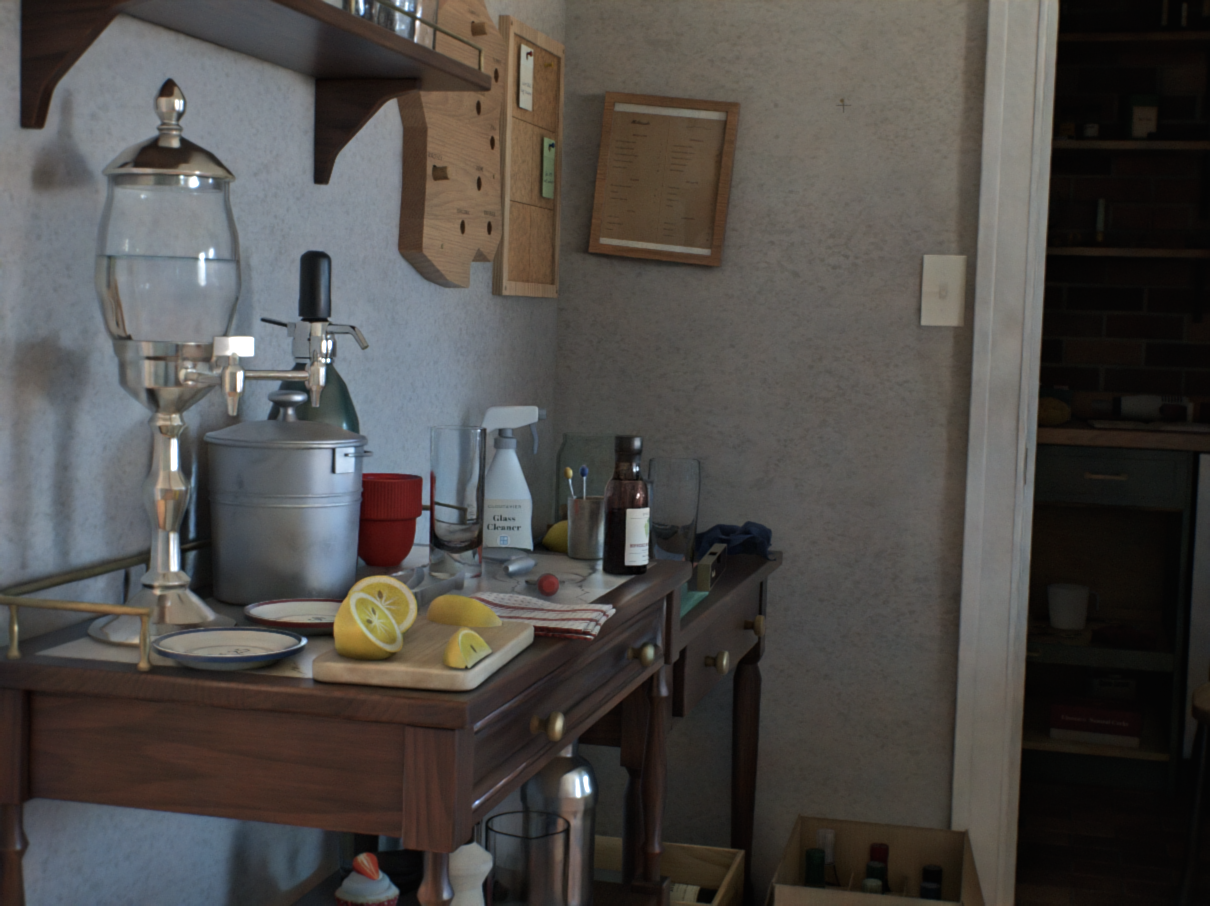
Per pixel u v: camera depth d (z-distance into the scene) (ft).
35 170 4.788
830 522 9.484
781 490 9.540
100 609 4.417
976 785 9.335
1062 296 15.816
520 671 4.555
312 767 4.327
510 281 8.753
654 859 6.667
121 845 5.417
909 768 9.469
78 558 5.094
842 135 9.325
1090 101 15.633
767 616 9.609
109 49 5.125
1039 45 8.987
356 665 4.294
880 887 8.573
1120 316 15.693
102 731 4.469
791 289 9.450
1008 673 9.247
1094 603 15.881
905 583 9.405
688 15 9.489
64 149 4.921
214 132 5.774
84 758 4.487
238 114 5.934
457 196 7.772
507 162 8.607
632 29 9.573
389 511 6.165
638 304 9.671
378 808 4.289
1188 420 14.845
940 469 9.316
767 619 9.610
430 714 4.170
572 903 6.300
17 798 4.501
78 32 4.643
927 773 9.446
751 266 9.497
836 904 8.179
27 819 4.907
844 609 9.498
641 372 9.694
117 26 5.161
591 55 9.641
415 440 7.722
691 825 9.802
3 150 4.641
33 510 4.858
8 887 4.570
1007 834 9.360
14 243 4.709
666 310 9.633
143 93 5.323
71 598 5.069
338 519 5.398
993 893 9.355
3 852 4.551
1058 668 16.002
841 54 9.297
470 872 5.663
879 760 9.507
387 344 7.345
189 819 5.841
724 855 9.288
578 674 5.468
